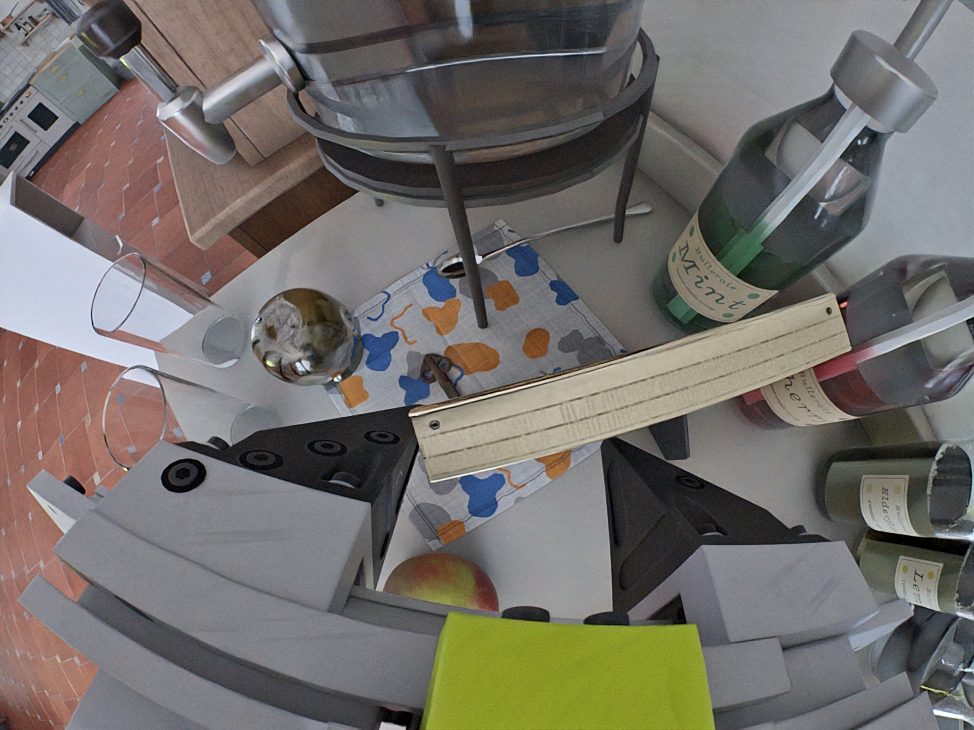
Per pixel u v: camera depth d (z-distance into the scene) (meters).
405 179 0.160
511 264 0.305
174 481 0.052
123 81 2.645
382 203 0.334
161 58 0.198
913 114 0.054
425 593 0.192
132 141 2.013
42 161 2.485
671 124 0.270
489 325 0.294
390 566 0.258
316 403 0.299
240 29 0.218
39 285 0.591
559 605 0.234
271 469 0.063
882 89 0.056
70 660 1.050
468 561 0.222
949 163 0.084
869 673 0.150
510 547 0.251
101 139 2.212
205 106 0.110
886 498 0.141
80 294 0.708
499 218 0.319
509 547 0.251
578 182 0.159
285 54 0.106
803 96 0.147
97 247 0.721
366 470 0.076
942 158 0.086
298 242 0.345
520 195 0.158
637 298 0.284
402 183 0.160
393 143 0.128
